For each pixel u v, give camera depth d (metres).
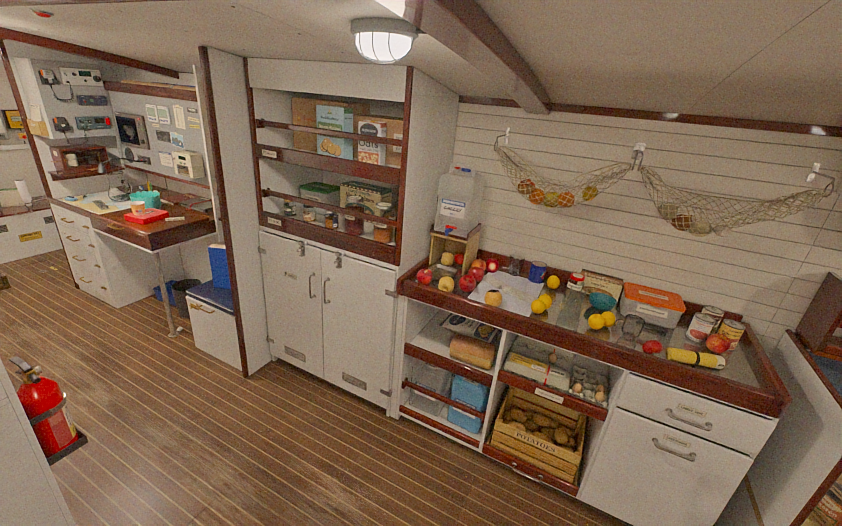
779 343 1.699
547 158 1.904
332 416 2.234
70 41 2.241
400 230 1.780
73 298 3.151
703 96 1.301
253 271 2.293
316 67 1.706
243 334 2.352
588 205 1.888
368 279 1.951
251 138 2.031
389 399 2.207
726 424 1.387
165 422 2.109
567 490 1.816
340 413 2.259
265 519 1.684
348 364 2.244
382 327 2.017
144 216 2.661
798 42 0.741
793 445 1.425
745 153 1.549
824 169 1.460
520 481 1.945
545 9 0.746
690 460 1.452
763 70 0.946
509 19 0.834
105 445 1.954
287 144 2.246
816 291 1.587
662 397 1.462
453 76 1.589
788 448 1.447
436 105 1.786
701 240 1.716
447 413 2.231
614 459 1.645
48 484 1.242
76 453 1.902
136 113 2.889
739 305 1.730
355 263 1.957
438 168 1.994
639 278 1.888
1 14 1.647
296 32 1.235
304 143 2.213
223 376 2.464
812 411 1.375
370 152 1.864
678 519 1.598
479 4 0.767
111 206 2.930
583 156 1.826
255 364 2.510
